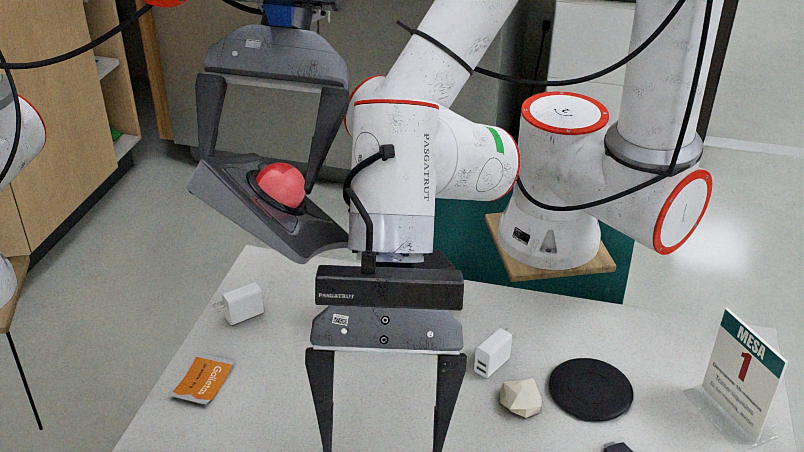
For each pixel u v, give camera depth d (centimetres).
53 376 205.8
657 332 112.0
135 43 329.7
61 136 231.9
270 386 103.6
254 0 79.3
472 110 241.2
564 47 246.8
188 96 263.4
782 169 285.6
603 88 250.8
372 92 91.7
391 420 99.4
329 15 231.1
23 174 218.7
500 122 256.1
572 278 141.0
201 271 239.0
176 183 275.6
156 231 254.2
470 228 141.2
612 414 99.4
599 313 115.0
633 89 98.1
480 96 238.1
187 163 285.6
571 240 118.9
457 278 71.9
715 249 249.3
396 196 75.8
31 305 226.8
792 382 206.2
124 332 218.6
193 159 287.7
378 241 75.9
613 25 239.5
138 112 314.3
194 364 106.2
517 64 279.4
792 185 277.6
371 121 76.3
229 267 240.6
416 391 103.2
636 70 96.6
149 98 323.4
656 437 97.7
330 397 78.9
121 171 277.4
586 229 119.7
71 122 235.3
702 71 95.0
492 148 84.5
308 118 256.8
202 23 247.6
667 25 91.3
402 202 75.9
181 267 240.4
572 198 111.7
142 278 236.3
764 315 225.9
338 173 274.9
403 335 78.0
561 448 96.3
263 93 255.8
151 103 320.2
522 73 295.9
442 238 142.8
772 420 99.9
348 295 71.4
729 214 263.9
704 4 89.5
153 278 236.3
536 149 112.9
